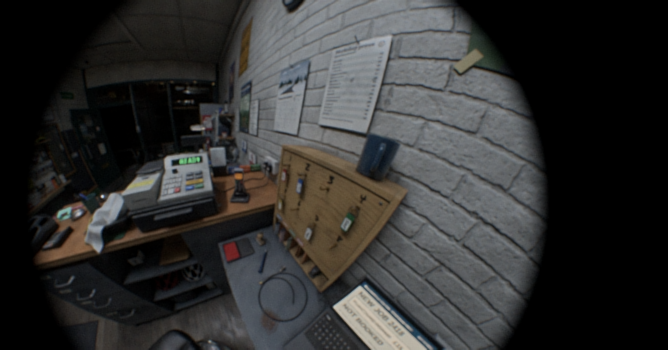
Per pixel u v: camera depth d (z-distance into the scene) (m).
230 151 2.202
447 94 0.129
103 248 0.247
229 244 0.591
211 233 0.578
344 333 0.320
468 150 0.131
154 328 0.594
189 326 0.722
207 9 0.631
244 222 0.670
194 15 0.669
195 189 0.447
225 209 0.569
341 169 0.283
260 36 0.595
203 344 0.638
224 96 2.021
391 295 0.326
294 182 0.465
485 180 0.113
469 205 0.146
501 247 0.087
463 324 0.125
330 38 0.278
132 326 0.515
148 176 0.387
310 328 0.335
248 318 0.352
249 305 0.391
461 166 0.150
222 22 0.906
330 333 0.321
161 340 0.312
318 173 0.354
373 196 0.235
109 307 0.324
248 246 0.615
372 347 0.256
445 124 0.155
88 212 0.316
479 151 0.113
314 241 0.439
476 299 0.115
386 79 0.219
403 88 0.197
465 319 0.125
